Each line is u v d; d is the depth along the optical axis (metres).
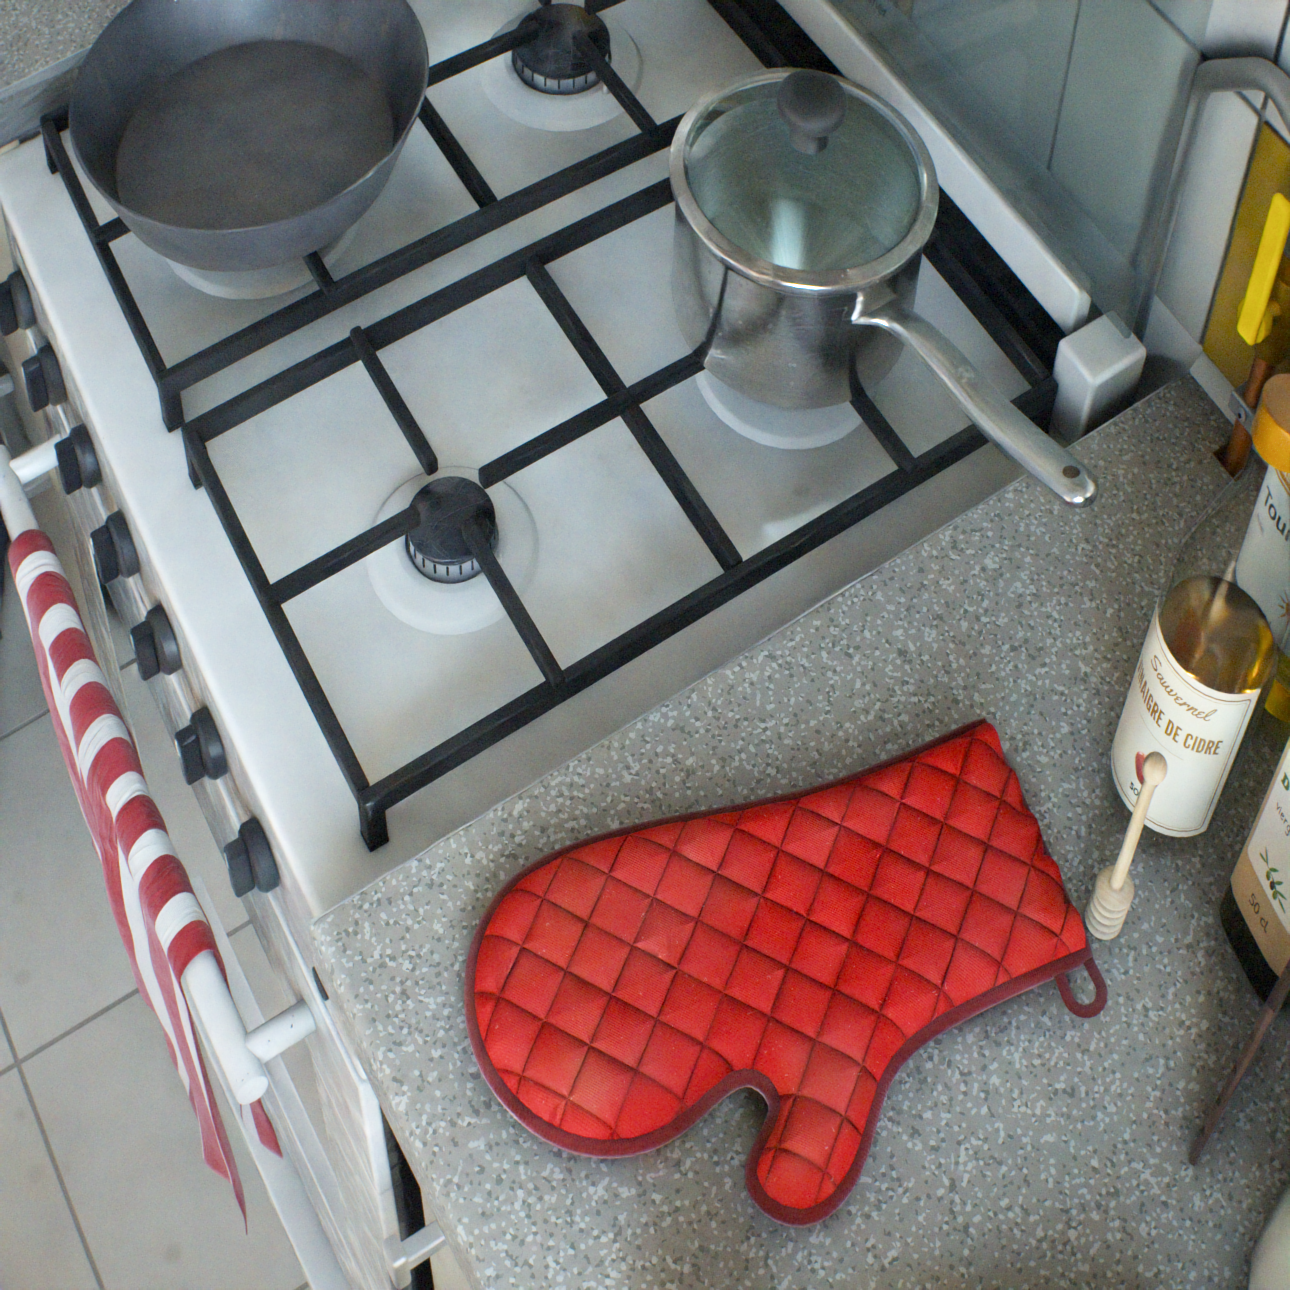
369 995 0.850
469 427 1.089
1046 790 0.926
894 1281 0.787
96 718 1.161
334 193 1.126
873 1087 0.815
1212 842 0.913
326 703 0.938
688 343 1.070
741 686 0.952
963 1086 0.838
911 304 1.053
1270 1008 0.726
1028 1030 0.855
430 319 1.097
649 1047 0.813
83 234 1.167
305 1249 1.482
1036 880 0.865
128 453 1.068
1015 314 1.143
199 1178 1.748
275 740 0.968
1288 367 1.014
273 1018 1.068
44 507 1.893
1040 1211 0.806
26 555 1.229
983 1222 0.803
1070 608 0.988
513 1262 0.785
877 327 1.026
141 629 1.071
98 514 1.225
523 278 1.156
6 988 1.841
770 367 1.031
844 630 0.974
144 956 1.268
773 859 0.866
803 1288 0.785
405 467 1.070
